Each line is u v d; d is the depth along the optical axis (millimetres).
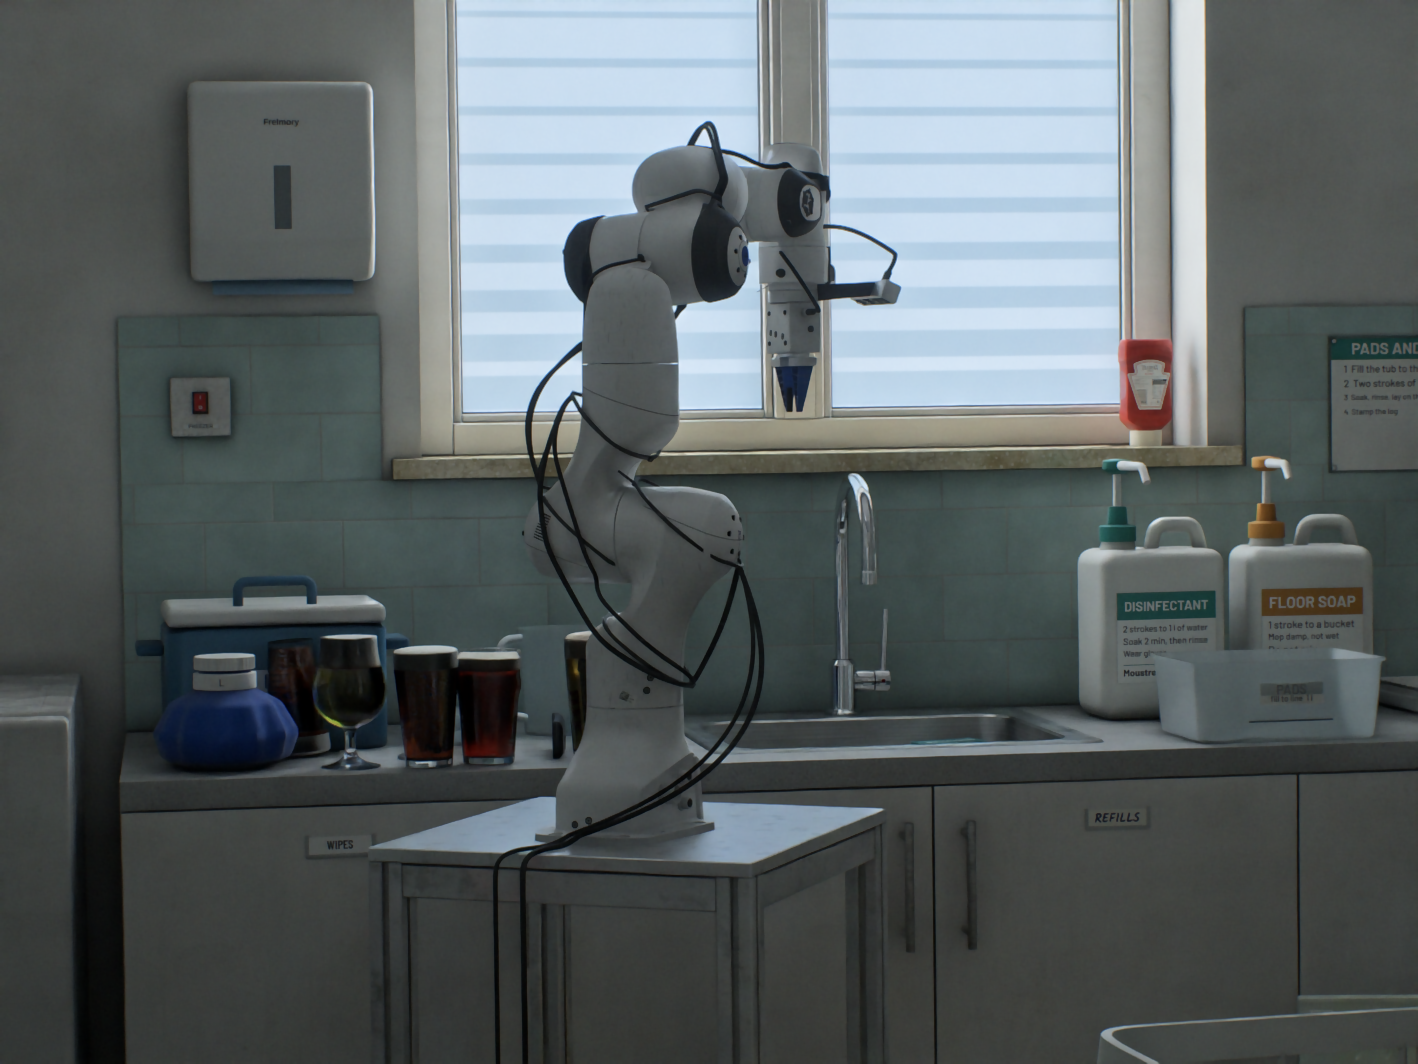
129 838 4086
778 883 3480
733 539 3619
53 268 4665
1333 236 4974
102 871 4709
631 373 3616
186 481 4700
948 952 4264
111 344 4682
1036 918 4282
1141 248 5101
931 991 4262
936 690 4893
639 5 4984
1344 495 4985
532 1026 3961
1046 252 5103
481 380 4967
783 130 4998
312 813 4122
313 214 4596
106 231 4675
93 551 4689
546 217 4974
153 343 4685
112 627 4698
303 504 4729
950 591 4890
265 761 4190
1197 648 4686
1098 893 4294
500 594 4780
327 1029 4136
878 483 4866
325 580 4738
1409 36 4981
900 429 5050
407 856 3539
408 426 4756
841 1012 4244
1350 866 4349
